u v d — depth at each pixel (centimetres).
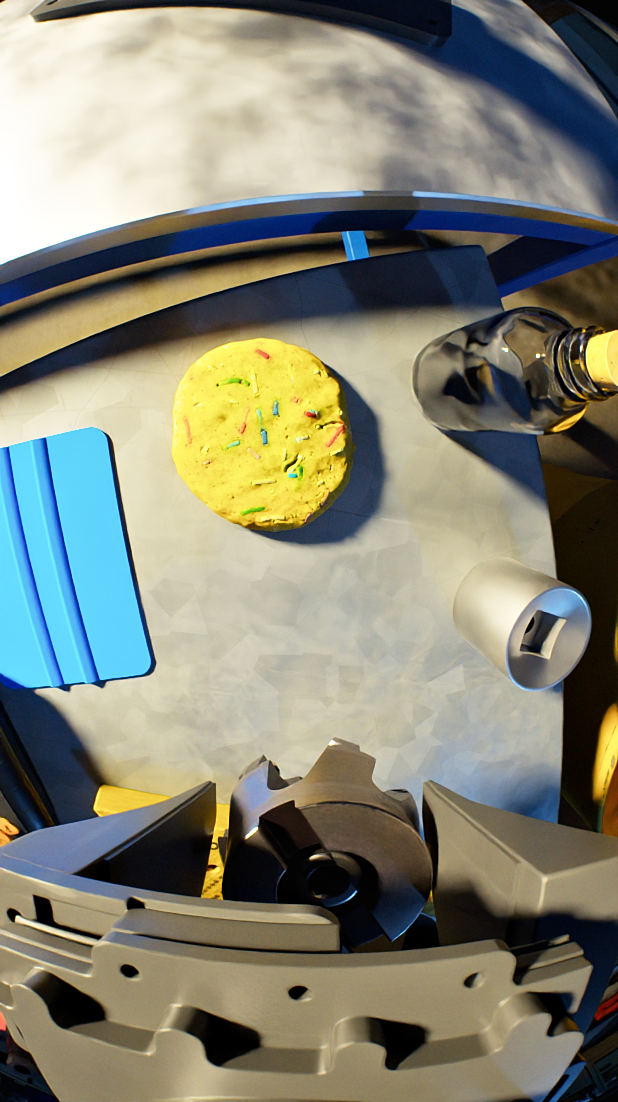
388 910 10.1
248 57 11.0
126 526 18.2
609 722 30.8
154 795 21.2
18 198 11.6
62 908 5.5
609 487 45.0
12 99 9.9
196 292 71.0
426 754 22.9
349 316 17.4
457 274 17.4
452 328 18.0
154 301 70.4
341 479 17.9
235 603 19.6
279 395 16.7
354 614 20.4
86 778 20.7
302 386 16.8
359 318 17.5
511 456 19.7
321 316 17.3
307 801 10.5
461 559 20.5
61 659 19.0
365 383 18.2
